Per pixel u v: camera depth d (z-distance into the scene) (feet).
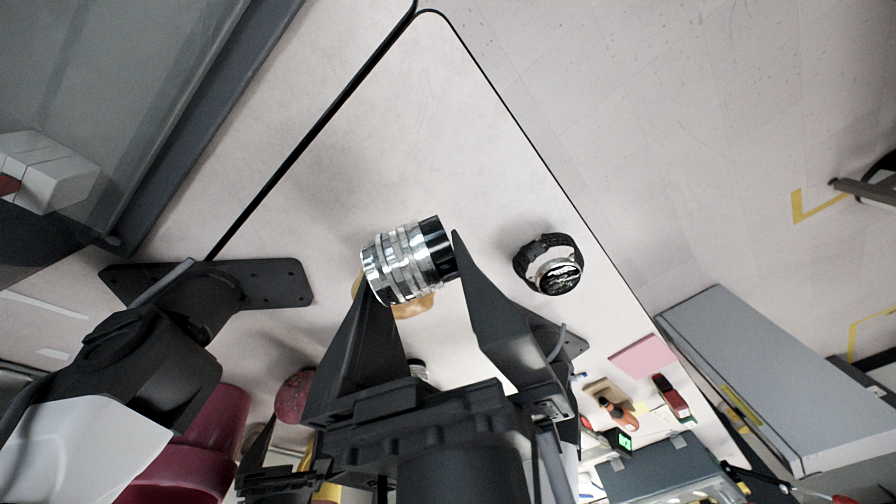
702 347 5.346
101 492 0.521
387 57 0.688
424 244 0.473
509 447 0.368
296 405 1.168
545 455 0.316
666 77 3.483
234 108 0.715
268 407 1.513
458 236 0.504
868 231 5.449
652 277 5.548
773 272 5.853
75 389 0.567
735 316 5.297
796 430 4.052
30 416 0.529
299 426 1.663
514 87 3.368
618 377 1.732
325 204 0.888
